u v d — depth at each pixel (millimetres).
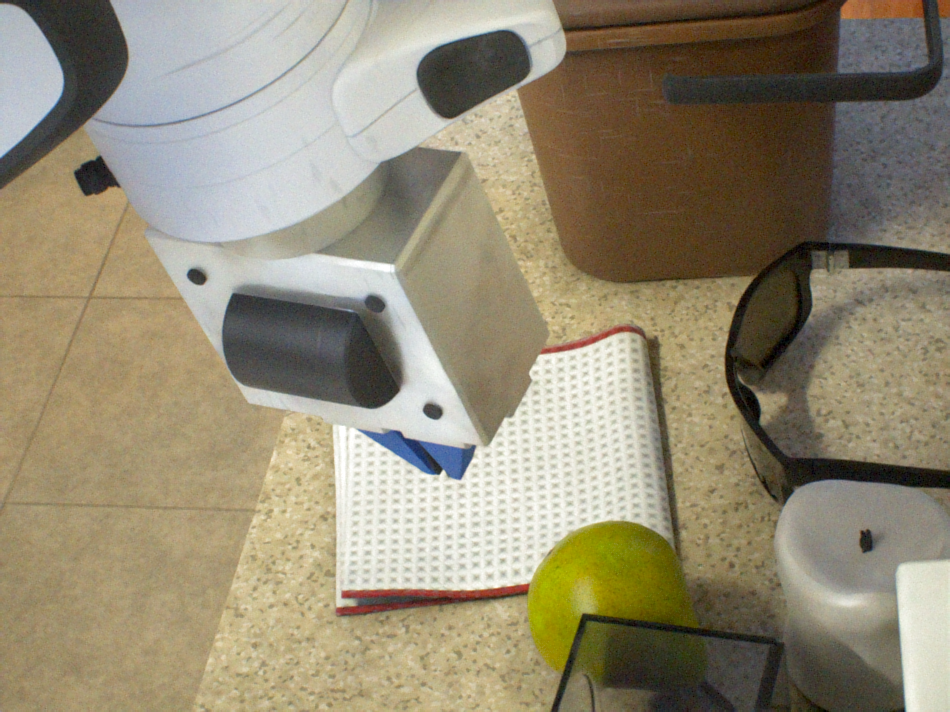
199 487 2381
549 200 1148
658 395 1103
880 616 907
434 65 632
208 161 621
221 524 2340
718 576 1019
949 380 1083
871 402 1080
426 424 717
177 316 2572
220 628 1039
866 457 1056
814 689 954
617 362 1103
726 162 1093
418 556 1044
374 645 1019
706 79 1032
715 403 1094
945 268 1090
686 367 1113
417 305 667
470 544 1045
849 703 947
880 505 946
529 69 645
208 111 608
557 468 1071
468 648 1011
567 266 1176
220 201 632
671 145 1087
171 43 595
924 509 935
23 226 2722
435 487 1073
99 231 2696
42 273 2657
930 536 926
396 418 723
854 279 1140
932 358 1095
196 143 616
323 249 670
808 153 1096
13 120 569
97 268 2649
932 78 1028
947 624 672
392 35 630
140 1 582
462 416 704
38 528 2372
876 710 948
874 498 948
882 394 1083
